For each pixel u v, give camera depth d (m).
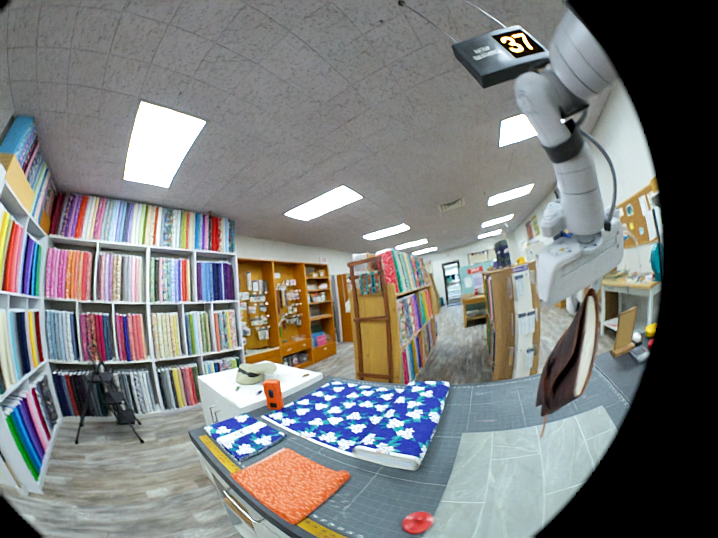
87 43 0.412
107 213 2.053
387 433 0.491
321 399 0.939
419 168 2.238
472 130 1.417
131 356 1.910
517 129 1.150
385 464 0.376
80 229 1.747
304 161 2.105
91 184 1.719
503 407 0.369
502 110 1.018
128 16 0.403
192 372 2.385
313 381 1.202
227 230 3.262
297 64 1.002
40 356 1.011
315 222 4.002
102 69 0.642
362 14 0.618
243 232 4.179
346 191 2.819
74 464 0.498
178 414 2.006
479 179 2.360
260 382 1.193
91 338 1.628
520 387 0.402
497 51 0.243
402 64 0.925
